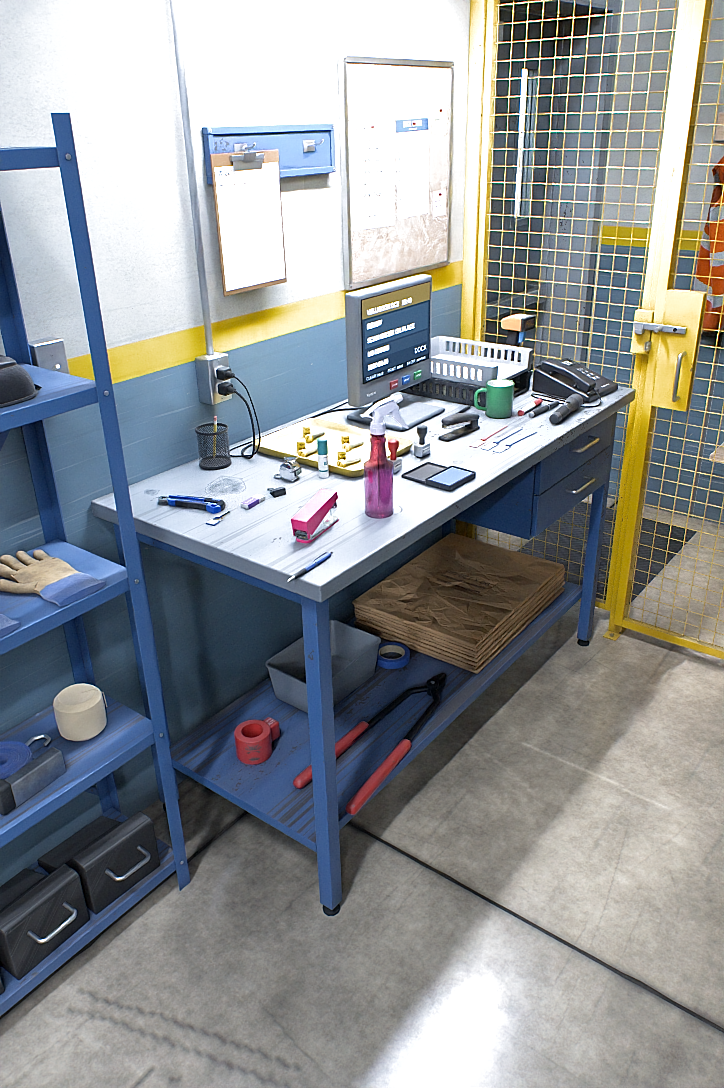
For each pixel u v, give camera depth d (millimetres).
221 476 2100
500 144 3386
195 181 1953
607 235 3806
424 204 2692
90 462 1957
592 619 3065
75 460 1923
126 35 1755
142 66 1802
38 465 1839
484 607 2722
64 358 1783
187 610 2337
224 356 2139
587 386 2557
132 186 1858
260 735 2230
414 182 2622
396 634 2719
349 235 2440
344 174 2367
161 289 1990
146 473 2097
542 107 3570
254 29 2010
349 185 2385
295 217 2278
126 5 1738
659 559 3663
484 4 2615
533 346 4074
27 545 1881
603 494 2821
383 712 2387
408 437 2327
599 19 3401
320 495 1809
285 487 2029
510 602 2747
